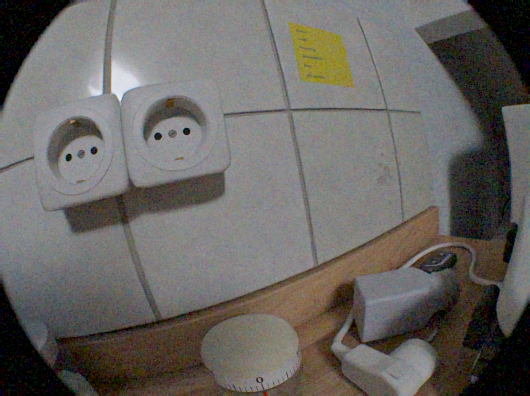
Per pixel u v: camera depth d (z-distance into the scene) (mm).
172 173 136
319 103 234
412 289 161
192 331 175
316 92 232
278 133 215
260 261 210
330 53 241
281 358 115
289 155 220
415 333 161
